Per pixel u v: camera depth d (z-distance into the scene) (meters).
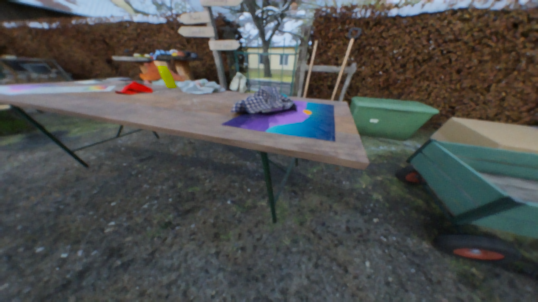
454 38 1.567
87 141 1.526
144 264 0.627
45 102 0.579
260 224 0.805
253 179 1.119
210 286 0.573
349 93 2.316
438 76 1.825
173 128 0.404
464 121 1.289
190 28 1.950
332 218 0.855
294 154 0.335
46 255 0.641
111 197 0.922
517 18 1.527
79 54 3.218
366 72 2.193
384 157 1.482
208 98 0.765
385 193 1.046
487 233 0.812
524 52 1.493
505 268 0.667
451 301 0.563
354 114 1.776
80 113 0.489
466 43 1.674
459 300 0.566
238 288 0.571
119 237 0.717
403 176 1.095
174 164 1.244
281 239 0.740
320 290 0.576
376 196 1.018
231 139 0.361
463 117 2.052
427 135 2.050
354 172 1.246
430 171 0.787
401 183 1.147
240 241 0.723
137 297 0.539
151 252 0.667
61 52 3.342
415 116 1.595
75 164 1.191
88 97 0.680
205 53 2.475
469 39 1.544
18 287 0.549
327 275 0.618
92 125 1.892
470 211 0.554
